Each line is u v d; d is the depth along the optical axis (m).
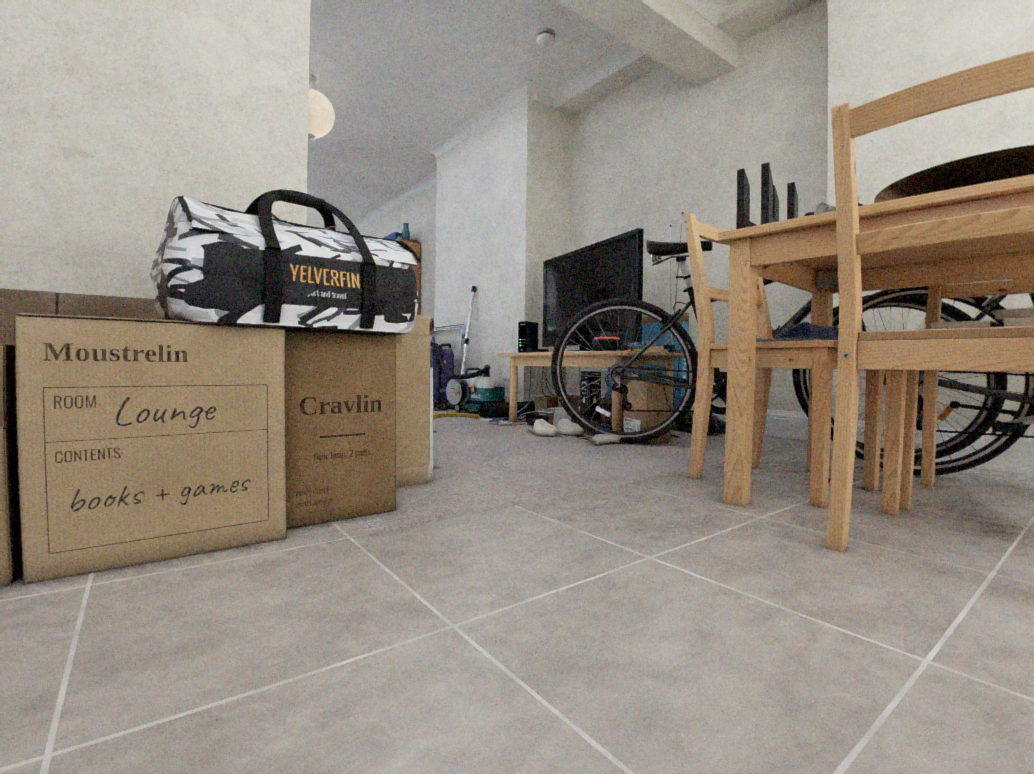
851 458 1.001
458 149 4.503
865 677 0.580
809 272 1.672
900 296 1.720
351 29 3.047
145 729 0.480
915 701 0.534
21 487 0.777
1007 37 1.746
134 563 0.875
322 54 3.302
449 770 0.444
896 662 0.609
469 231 4.364
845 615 0.732
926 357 0.909
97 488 0.839
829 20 2.239
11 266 1.082
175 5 1.243
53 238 1.124
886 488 1.253
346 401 1.165
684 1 2.516
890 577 0.866
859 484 1.581
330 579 0.845
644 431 2.348
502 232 3.966
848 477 0.993
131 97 1.200
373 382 1.202
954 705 0.525
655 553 0.985
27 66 1.079
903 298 1.747
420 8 2.861
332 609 0.741
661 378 2.275
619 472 1.741
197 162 1.293
